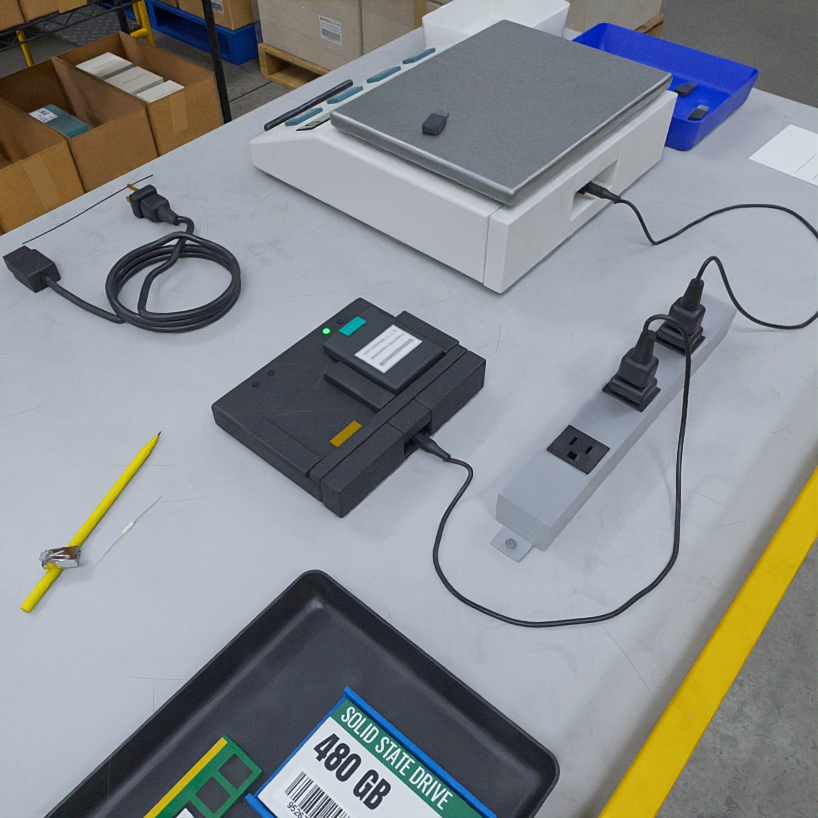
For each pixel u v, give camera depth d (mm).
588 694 467
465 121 710
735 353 663
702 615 502
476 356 609
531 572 522
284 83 2892
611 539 540
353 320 626
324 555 531
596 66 784
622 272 736
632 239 771
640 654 484
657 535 542
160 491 566
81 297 710
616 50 1030
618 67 783
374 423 562
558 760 442
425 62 789
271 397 590
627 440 565
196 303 705
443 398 580
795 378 644
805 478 575
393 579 519
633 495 565
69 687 469
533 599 509
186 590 513
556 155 671
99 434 602
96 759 442
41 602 507
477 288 720
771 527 547
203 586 515
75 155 1919
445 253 714
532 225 679
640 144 783
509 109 725
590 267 741
